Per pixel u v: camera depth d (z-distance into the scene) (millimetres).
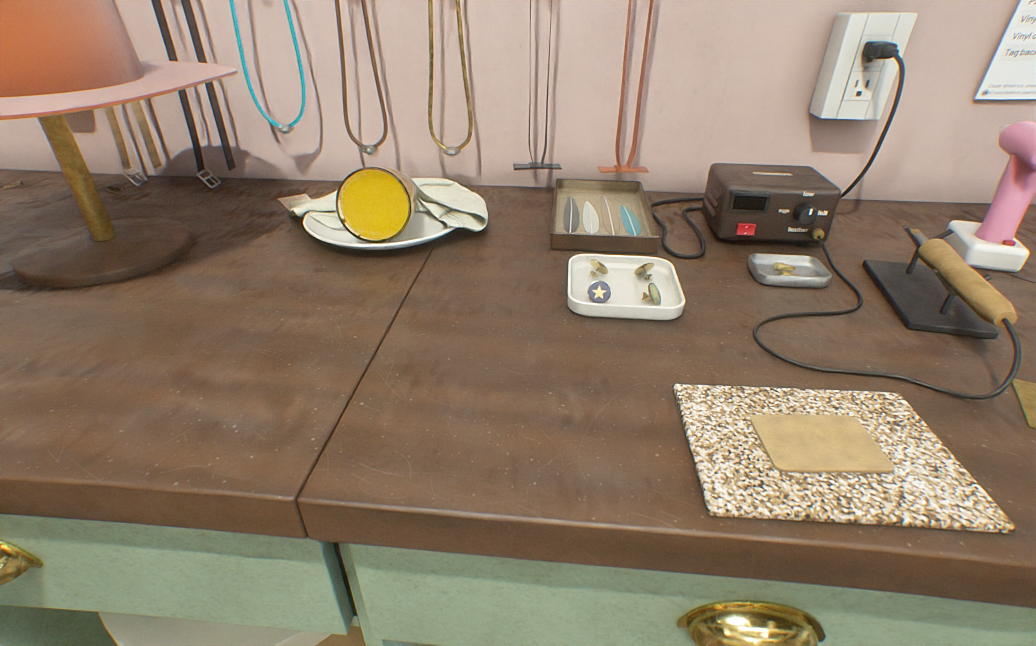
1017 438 374
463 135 812
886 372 432
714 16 701
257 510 336
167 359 449
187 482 337
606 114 777
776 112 754
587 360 450
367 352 459
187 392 412
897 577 310
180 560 420
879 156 771
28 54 457
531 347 466
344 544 420
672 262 611
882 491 326
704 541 310
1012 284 569
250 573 421
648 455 359
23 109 414
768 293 550
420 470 347
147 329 488
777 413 386
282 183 852
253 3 745
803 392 406
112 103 436
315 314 511
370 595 420
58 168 904
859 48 664
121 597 458
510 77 763
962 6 672
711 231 689
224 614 457
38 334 480
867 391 417
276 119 826
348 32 752
